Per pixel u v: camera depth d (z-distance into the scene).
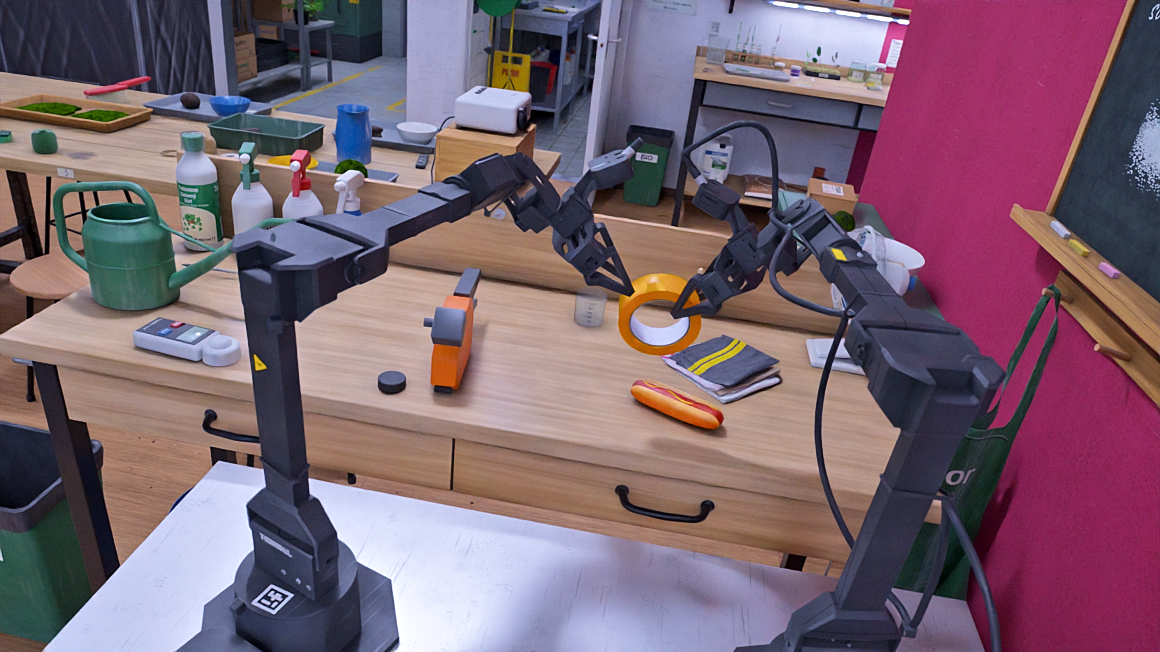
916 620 0.708
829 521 1.122
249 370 1.135
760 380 1.274
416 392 1.136
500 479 1.168
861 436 1.171
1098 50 1.462
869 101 4.028
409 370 1.187
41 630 1.636
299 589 0.787
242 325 1.247
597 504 1.165
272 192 1.497
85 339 1.155
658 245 1.441
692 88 4.747
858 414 1.227
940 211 2.180
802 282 1.435
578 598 0.932
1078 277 1.258
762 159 4.884
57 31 4.489
